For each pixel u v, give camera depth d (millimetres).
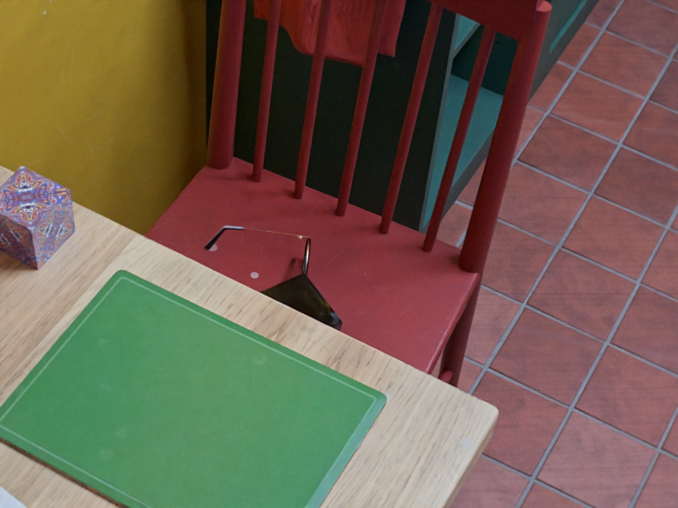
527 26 1438
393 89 1913
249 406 1163
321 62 1610
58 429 1132
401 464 1142
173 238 1690
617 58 2690
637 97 2616
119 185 1993
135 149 1990
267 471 1121
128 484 1102
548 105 2578
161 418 1147
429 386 1198
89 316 1214
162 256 1275
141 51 1869
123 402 1155
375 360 1213
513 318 2228
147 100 1955
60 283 1245
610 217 2393
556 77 2634
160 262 1270
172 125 2071
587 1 2457
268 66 1644
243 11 1611
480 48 1500
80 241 1280
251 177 1769
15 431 1127
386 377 1202
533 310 2243
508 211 2385
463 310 1734
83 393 1158
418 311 1642
